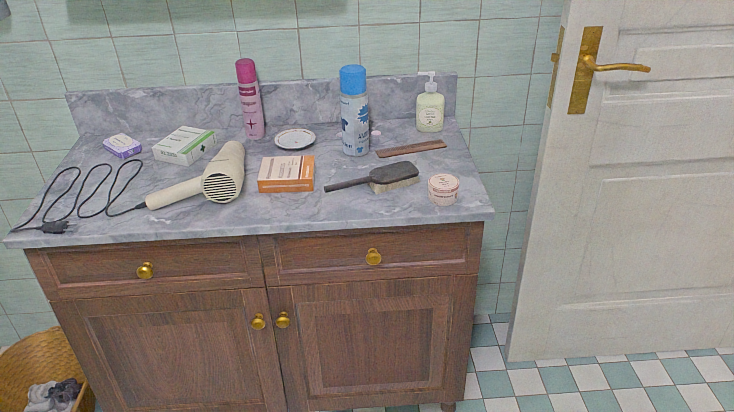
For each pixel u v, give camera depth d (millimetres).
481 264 1860
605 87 1277
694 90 1309
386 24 1383
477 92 1503
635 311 1715
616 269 1616
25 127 1480
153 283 1252
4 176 1561
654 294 1695
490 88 1499
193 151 1342
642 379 1758
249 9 1342
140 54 1388
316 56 1419
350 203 1194
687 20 1198
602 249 1568
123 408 1499
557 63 1251
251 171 1312
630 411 1667
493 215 1163
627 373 1778
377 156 1352
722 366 1789
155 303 1287
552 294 1650
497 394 1728
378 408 1700
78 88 1428
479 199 1193
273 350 1402
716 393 1709
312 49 1408
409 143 1400
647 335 1783
